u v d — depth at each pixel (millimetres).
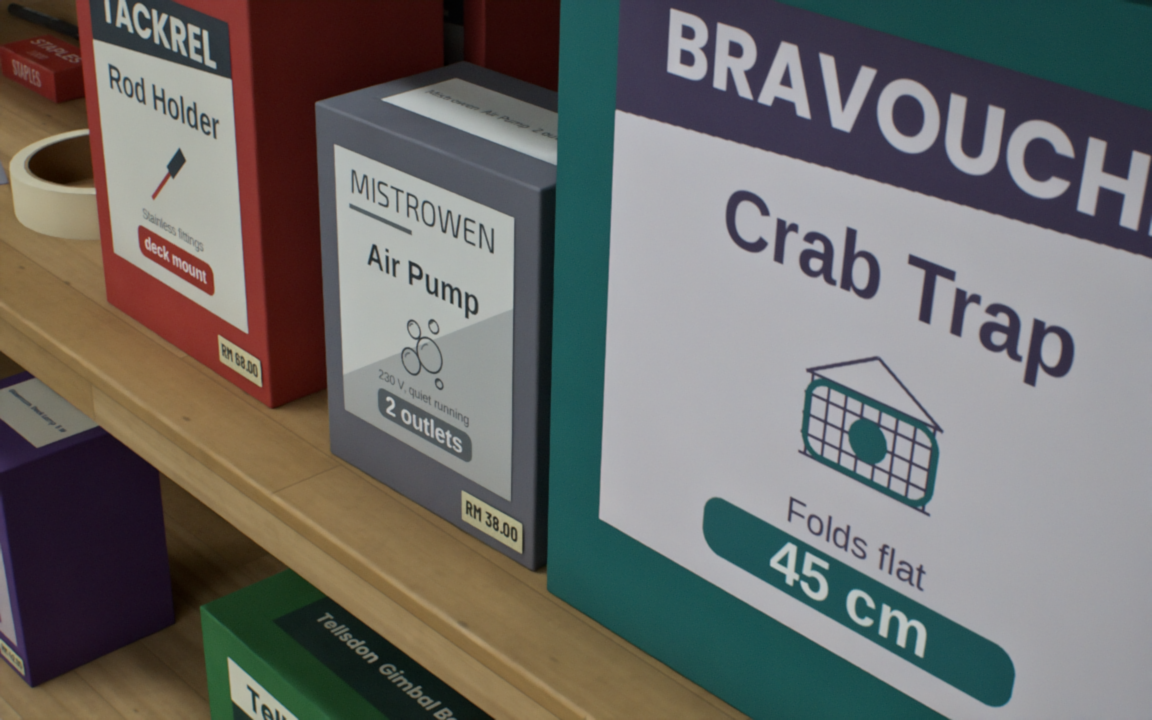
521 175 524
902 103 402
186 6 628
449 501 600
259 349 666
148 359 708
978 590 432
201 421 664
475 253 545
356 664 756
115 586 1013
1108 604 403
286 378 673
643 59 459
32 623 980
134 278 727
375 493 621
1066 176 376
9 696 989
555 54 707
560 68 485
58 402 997
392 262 578
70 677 1007
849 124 415
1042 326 393
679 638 527
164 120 665
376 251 582
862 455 447
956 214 401
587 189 493
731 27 433
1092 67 363
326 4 621
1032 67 373
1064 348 390
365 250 587
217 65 623
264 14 603
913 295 418
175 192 676
